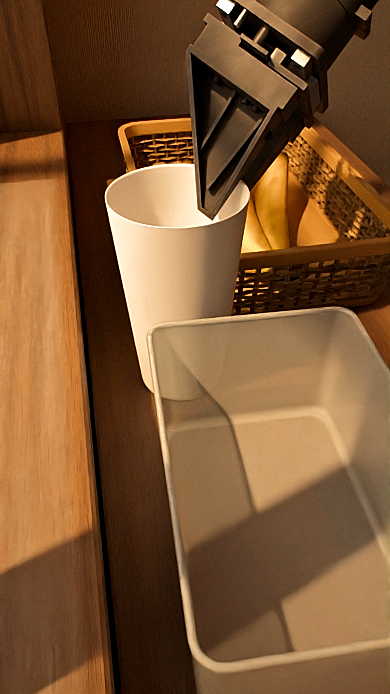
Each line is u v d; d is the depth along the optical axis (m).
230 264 0.352
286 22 0.311
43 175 0.559
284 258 0.450
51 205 0.511
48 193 0.529
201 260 0.333
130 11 0.840
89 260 0.572
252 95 0.331
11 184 0.544
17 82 0.617
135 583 0.317
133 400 0.424
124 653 0.289
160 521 0.347
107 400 0.424
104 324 0.494
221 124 0.358
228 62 0.332
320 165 0.627
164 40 0.874
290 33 0.311
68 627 0.230
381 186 0.697
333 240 0.584
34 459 0.295
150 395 0.428
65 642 0.226
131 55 0.878
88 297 0.524
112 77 0.892
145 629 0.298
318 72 0.329
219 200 0.358
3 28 0.583
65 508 0.272
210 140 0.361
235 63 0.331
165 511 0.352
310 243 0.579
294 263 0.456
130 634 0.296
